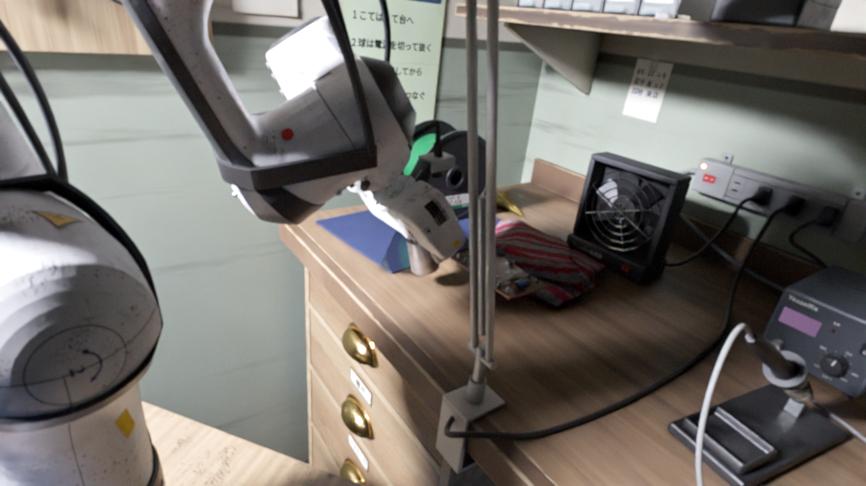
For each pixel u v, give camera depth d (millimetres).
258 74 807
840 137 714
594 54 1005
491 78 327
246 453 603
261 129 420
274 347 1053
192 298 905
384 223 889
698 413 485
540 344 605
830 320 562
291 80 484
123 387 261
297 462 598
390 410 727
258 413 1104
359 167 441
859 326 541
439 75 998
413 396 660
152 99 739
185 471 573
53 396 234
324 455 1057
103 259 253
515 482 436
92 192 747
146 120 746
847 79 696
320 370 972
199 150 806
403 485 741
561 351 596
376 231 854
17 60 314
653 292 754
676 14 632
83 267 240
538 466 439
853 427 522
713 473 449
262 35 786
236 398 1053
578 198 1101
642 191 749
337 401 921
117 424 342
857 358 548
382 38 896
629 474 440
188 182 817
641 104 955
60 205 292
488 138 350
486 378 539
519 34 879
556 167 1137
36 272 227
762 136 796
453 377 536
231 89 378
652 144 953
